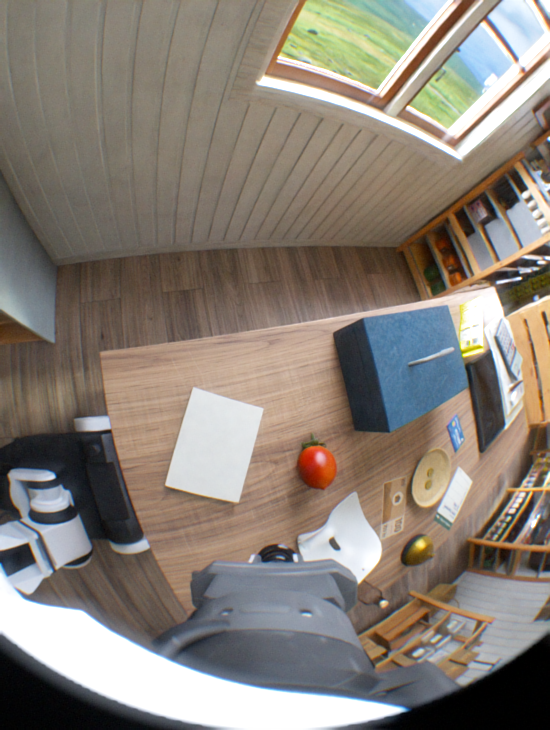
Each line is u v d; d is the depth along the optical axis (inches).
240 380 15.27
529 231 39.58
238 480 12.71
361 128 31.32
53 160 22.23
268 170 37.67
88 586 20.65
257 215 48.14
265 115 27.38
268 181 39.76
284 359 16.67
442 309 18.75
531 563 22.89
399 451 17.12
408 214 59.16
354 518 13.98
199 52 17.46
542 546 22.86
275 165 36.58
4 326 31.10
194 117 25.15
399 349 15.68
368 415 15.20
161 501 11.16
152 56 16.03
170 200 37.89
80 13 7.86
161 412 13.08
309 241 62.34
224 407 13.99
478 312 22.50
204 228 47.76
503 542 37.42
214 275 53.47
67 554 10.77
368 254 71.45
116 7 9.21
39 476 20.60
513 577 25.00
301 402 16.05
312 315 58.19
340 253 67.61
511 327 29.67
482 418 20.92
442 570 43.52
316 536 12.50
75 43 10.69
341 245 68.32
